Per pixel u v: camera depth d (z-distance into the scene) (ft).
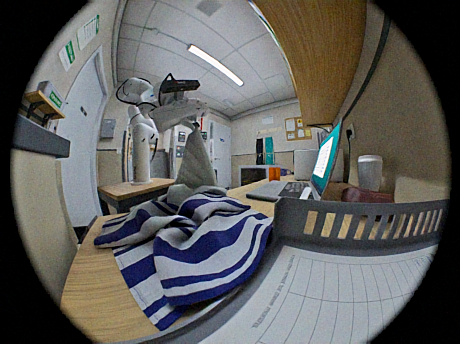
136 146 1.104
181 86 0.644
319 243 0.248
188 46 1.932
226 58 3.015
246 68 3.668
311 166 1.721
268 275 0.185
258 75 4.113
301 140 5.722
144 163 1.219
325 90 0.873
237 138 9.484
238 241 0.374
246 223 0.445
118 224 0.290
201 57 2.690
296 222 0.334
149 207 0.416
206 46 2.212
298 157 1.906
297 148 6.013
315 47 0.306
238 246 0.345
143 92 0.812
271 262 0.239
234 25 1.244
